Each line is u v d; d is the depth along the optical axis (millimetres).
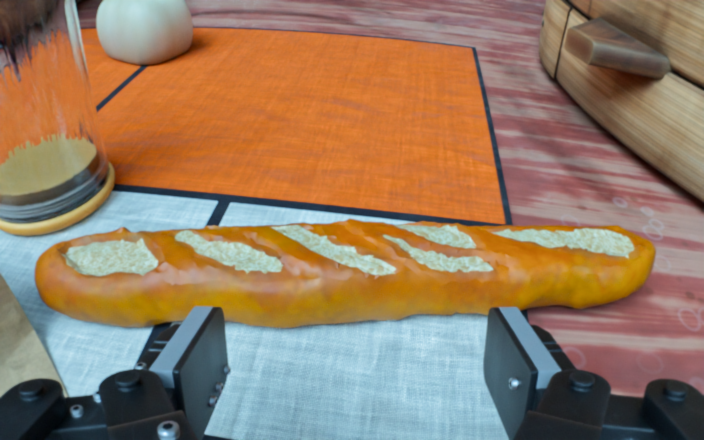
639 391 175
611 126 307
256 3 517
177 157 275
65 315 187
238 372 174
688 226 256
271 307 176
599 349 190
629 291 192
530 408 103
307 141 293
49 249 180
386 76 370
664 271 227
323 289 176
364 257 183
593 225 251
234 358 178
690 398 85
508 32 485
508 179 278
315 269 176
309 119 314
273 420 161
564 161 297
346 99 337
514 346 113
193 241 187
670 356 188
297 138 295
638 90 278
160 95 335
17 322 167
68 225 223
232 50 401
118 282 172
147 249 186
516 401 110
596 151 310
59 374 167
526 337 116
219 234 188
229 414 161
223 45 410
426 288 182
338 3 525
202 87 345
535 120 336
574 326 199
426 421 163
